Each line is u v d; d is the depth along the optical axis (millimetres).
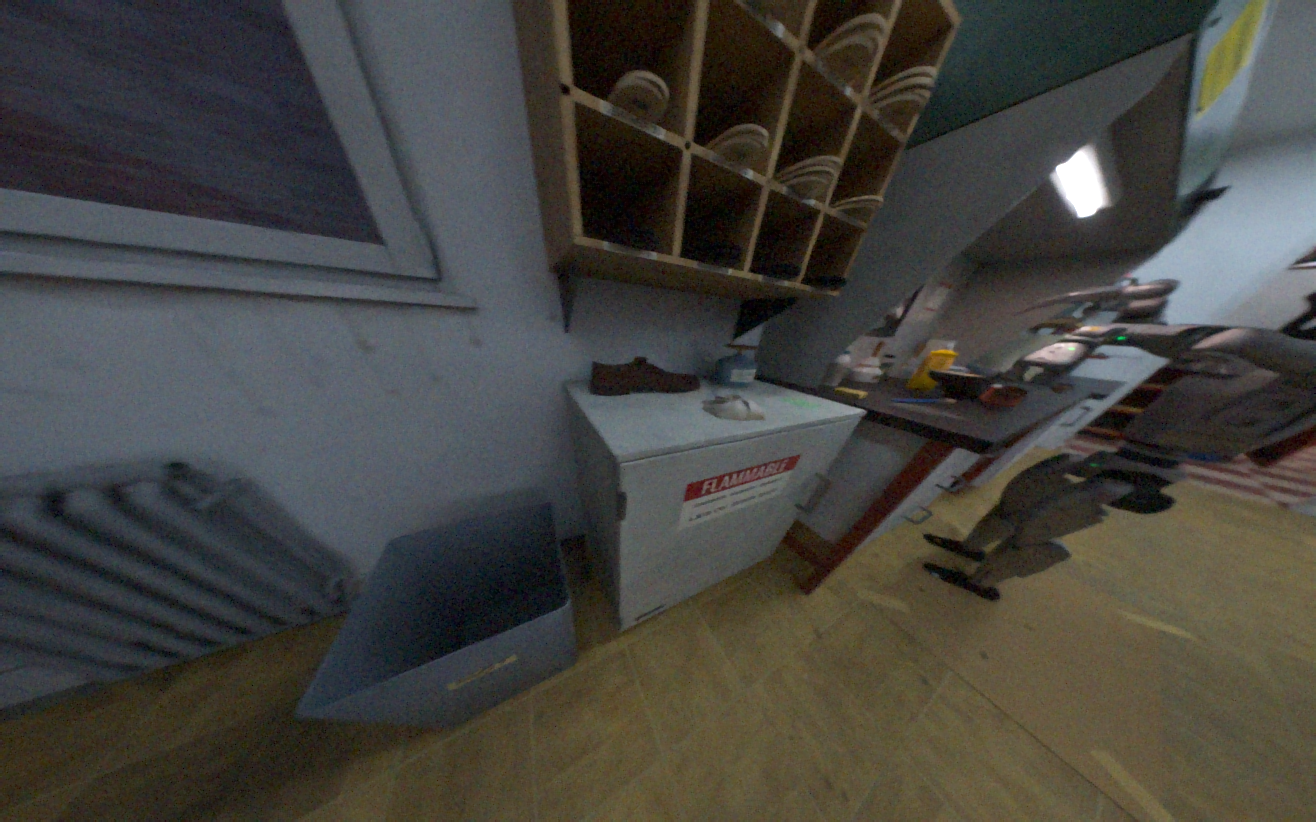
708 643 741
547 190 388
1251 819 519
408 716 424
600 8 281
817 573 842
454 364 558
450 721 522
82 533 370
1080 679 720
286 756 508
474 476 726
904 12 363
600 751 542
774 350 874
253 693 586
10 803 444
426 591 611
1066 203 607
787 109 340
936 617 854
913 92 366
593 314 627
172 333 382
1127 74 331
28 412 366
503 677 505
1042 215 721
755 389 720
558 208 349
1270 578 1120
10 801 445
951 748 582
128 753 499
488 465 726
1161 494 626
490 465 729
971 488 1654
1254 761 596
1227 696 709
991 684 695
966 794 523
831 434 573
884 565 1041
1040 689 692
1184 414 604
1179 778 563
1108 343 598
